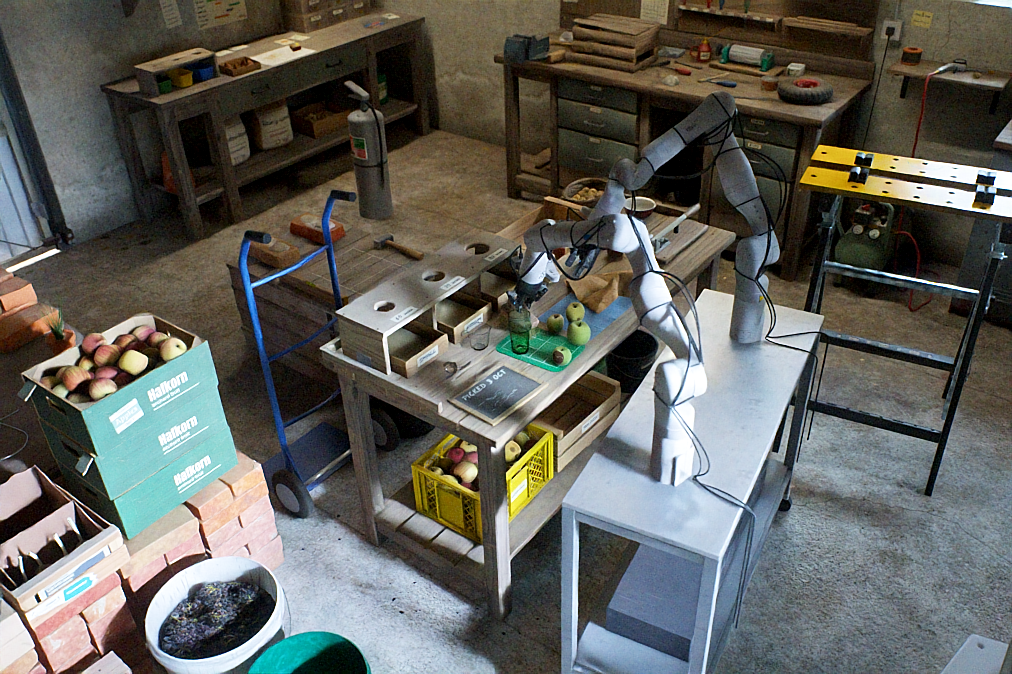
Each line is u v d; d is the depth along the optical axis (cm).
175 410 255.9
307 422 371.7
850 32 431.6
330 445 358.0
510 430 240.3
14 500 253.9
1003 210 284.4
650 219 342.1
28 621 229.7
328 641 245.2
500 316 287.2
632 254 224.3
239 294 401.1
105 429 238.5
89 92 489.1
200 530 274.4
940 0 412.4
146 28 503.7
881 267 430.9
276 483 320.3
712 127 256.4
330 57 546.0
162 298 458.8
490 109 608.8
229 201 520.5
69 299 460.3
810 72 459.7
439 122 643.9
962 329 417.2
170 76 484.5
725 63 466.2
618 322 282.6
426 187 565.2
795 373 253.2
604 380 336.5
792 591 292.5
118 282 473.7
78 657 248.9
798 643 275.7
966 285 416.2
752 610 286.5
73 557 235.4
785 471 308.1
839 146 464.1
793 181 437.9
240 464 283.6
